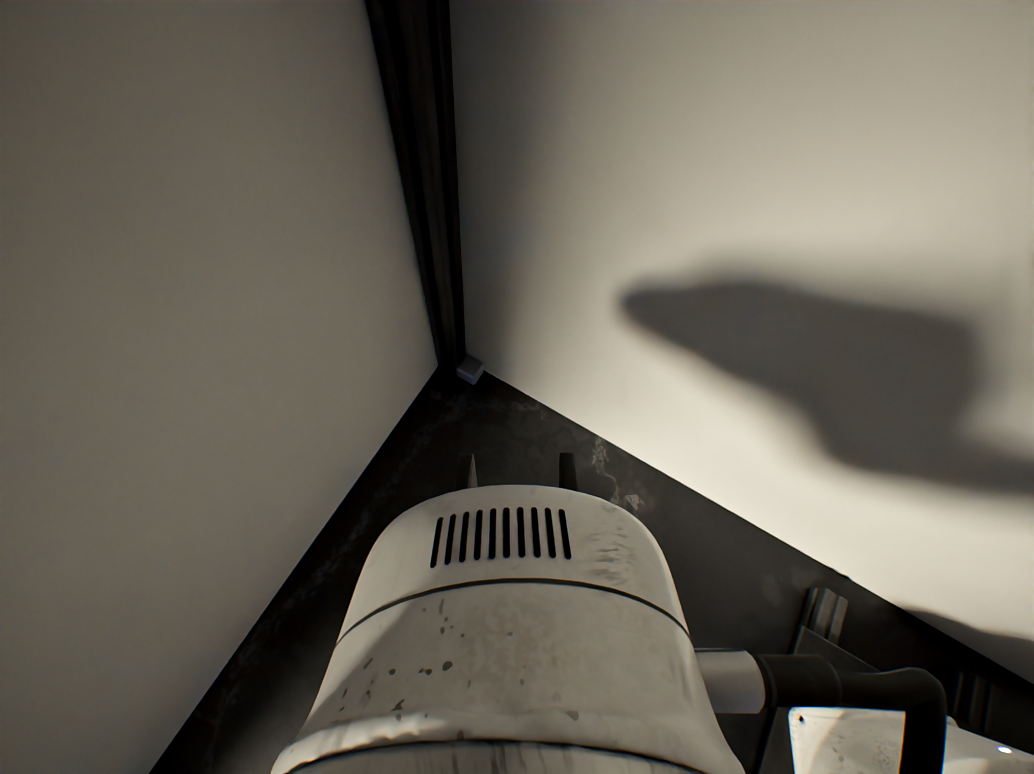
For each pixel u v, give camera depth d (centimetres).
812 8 10.5
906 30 10.0
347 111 15.8
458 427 40.2
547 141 17.3
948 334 15.5
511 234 23.2
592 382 32.7
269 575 31.4
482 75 16.4
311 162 15.6
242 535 24.9
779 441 26.5
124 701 22.8
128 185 10.8
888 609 38.2
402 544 9.4
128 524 16.7
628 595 8.2
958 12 9.4
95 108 9.5
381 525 36.9
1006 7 9.0
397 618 7.9
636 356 26.8
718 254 17.6
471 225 24.4
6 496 12.1
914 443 20.8
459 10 14.8
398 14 13.9
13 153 8.7
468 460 13.0
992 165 11.2
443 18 14.8
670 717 6.4
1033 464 18.3
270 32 12.0
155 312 13.2
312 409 24.7
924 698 8.4
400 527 10.0
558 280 24.5
